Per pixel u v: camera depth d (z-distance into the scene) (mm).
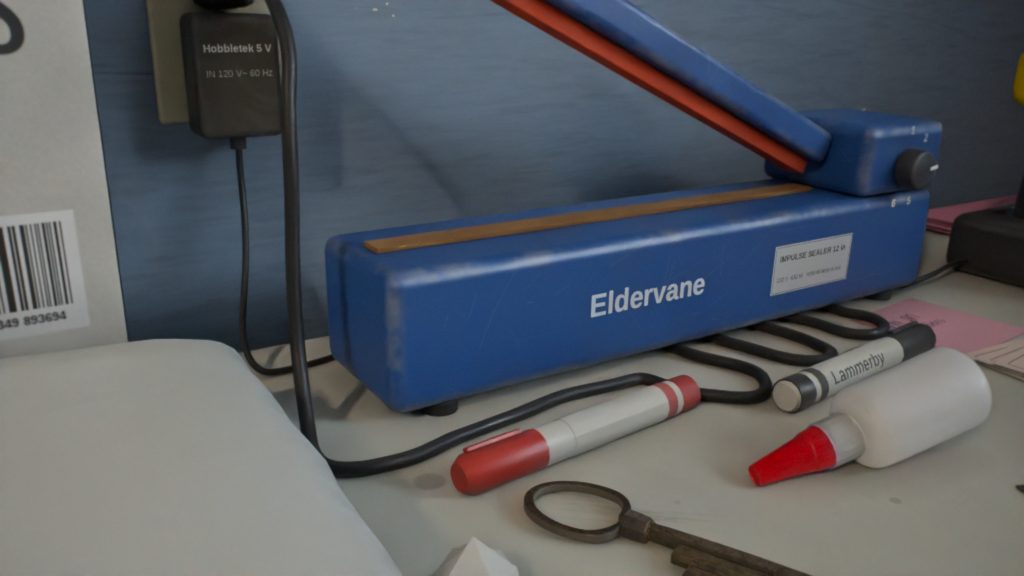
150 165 457
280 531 223
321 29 486
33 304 366
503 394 429
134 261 467
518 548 307
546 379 448
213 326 501
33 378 302
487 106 558
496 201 583
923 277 602
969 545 313
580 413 373
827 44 717
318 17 483
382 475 353
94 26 425
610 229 447
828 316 548
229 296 501
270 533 221
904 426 347
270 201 498
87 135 359
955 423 356
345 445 377
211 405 293
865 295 563
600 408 378
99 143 363
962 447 385
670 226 456
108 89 436
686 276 462
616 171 632
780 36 685
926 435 352
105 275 379
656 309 457
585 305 429
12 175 348
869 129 519
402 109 526
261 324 516
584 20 417
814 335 516
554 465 363
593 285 428
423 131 538
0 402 283
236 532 220
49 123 350
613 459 369
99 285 379
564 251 415
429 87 532
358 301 399
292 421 398
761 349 478
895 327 530
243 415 289
